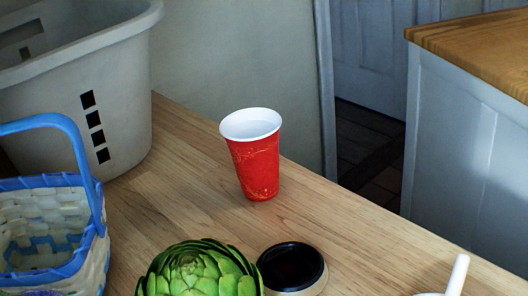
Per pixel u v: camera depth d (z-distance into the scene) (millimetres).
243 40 1302
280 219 583
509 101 838
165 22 1115
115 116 651
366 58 2454
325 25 1491
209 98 1292
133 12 723
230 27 1255
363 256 510
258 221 585
